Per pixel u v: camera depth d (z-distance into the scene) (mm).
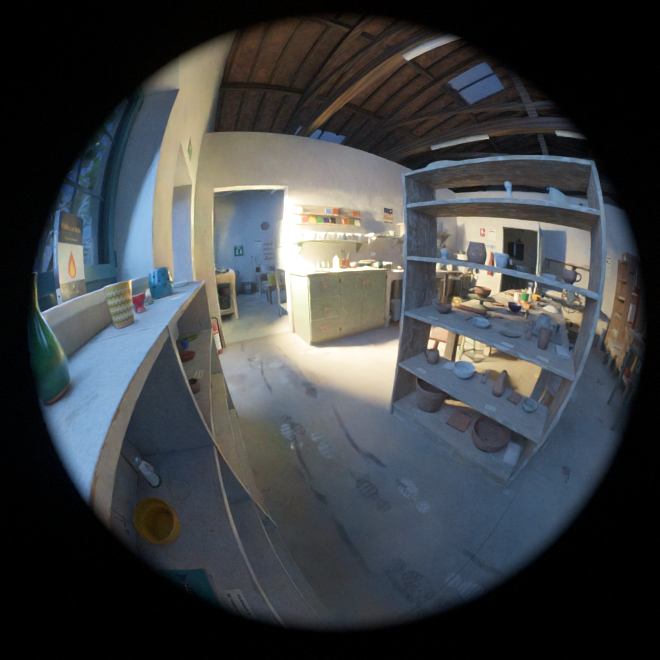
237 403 1535
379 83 2082
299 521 669
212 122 2029
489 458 788
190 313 1042
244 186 2084
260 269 6291
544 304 1591
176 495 214
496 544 332
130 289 270
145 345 196
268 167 2130
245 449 1096
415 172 866
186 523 166
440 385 1031
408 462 1012
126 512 102
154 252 679
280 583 200
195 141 1190
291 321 3001
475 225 4070
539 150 2477
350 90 1370
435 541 489
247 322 3539
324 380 1919
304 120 3136
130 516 104
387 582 328
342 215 2837
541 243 2681
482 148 3789
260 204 5644
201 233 1993
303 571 398
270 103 2371
